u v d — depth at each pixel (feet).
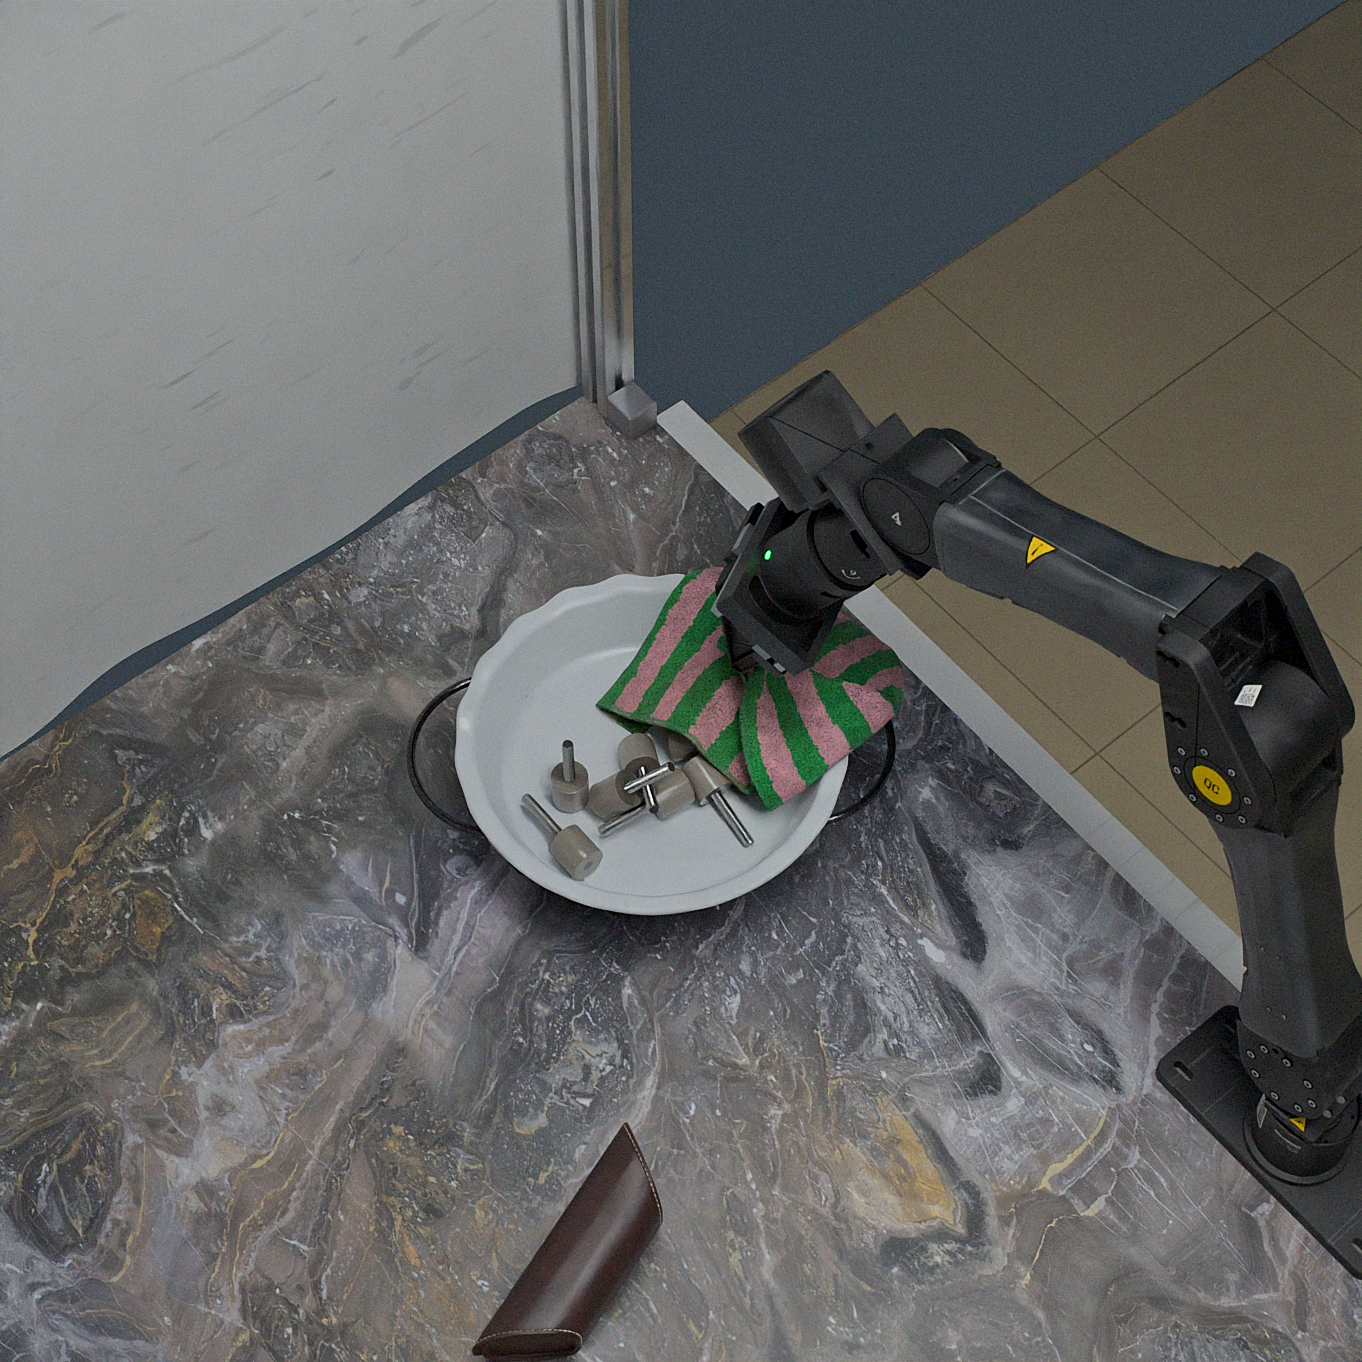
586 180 5.718
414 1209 5.217
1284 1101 5.034
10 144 4.599
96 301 5.028
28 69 4.500
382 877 5.640
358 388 5.789
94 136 4.710
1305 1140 5.061
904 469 4.764
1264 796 4.353
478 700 5.622
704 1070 5.391
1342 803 8.544
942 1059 5.408
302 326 5.489
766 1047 5.421
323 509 6.014
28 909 5.590
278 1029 5.436
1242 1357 5.059
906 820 5.729
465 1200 5.228
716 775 5.585
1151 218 9.998
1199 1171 5.274
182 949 5.539
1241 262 9.874
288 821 5.716
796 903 5.611
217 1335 5.070
